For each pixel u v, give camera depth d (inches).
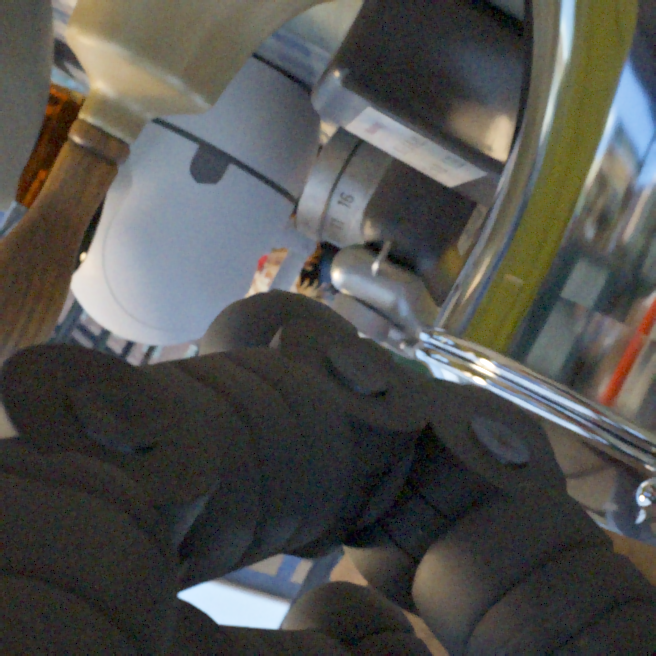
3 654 2.85
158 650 3.32
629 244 8.61
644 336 8.47
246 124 21.65
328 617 6.47
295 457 4.38
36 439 3.57
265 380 4.55
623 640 4.46
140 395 4.02
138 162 21.69
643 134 8.63
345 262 17.84
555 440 8.75
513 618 4.60
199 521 4.00
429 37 13.01
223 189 21.64
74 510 3.36
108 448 3.71
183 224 21.54
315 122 22.67
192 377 4.37
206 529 4.02
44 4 20.62
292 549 4.96
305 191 19.98
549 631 4.53
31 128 20.81
